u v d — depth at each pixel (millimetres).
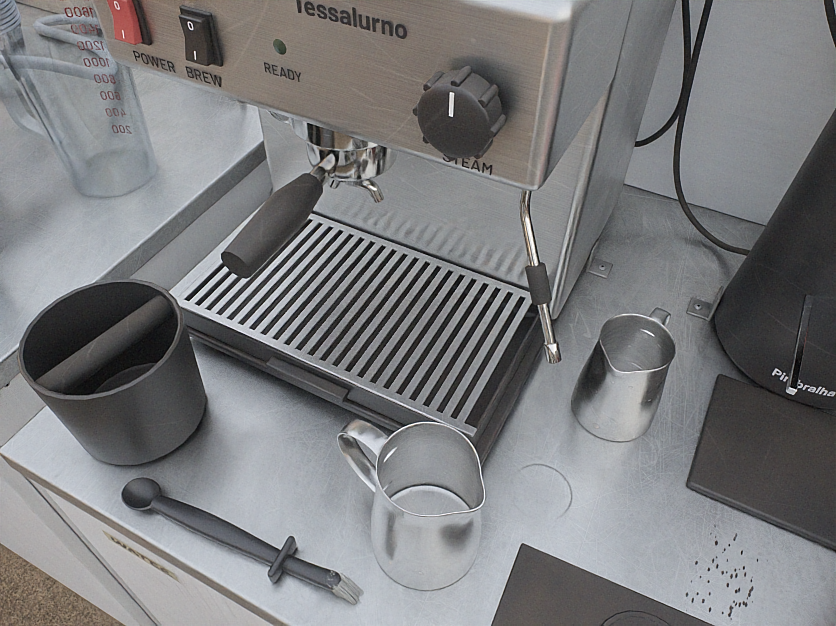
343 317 644
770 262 573
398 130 394
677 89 723
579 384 587
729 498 543
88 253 745
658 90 733
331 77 391
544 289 450
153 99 961
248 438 588
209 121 923
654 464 572
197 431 592
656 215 792
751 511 538
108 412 500
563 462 573
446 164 396
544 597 493
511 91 342
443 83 329
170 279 842
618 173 682
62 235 765
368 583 504
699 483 551
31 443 583
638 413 558
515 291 631
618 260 741
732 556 519
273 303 656
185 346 537
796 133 695
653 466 571
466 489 525
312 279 678
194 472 565
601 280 720
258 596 497
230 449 580
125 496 542
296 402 613
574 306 694
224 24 403
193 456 576
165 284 836
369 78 379
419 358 611
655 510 544
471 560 502
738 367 635
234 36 406
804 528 526
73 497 552
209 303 619
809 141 694
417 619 487
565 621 482
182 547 522
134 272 763
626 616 483
